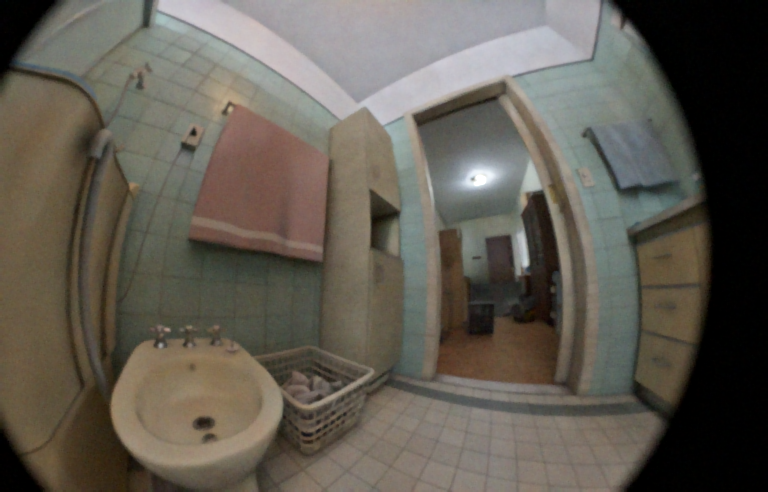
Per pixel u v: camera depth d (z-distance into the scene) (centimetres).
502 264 407.6
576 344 40.0
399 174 126.9
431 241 104.1
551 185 61.2
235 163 63.7
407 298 109.7
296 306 91.7
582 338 36.3
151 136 43.6
